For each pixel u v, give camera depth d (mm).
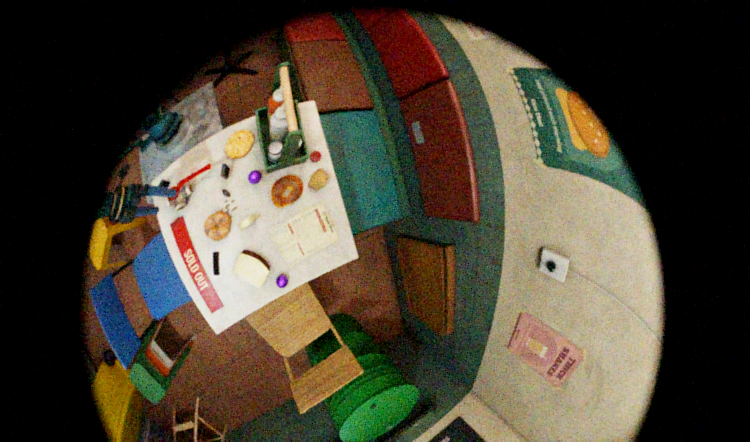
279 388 1620
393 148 805
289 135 208
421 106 464
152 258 380
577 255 327
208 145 228
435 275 1039
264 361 1421
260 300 550
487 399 1194
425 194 821
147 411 674
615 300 197
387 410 1043
